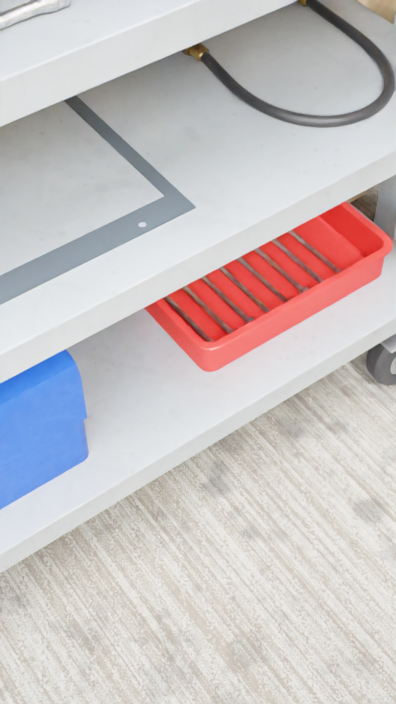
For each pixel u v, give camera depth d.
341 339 1.031
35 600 1.045
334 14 0.956
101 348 1.026
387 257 1.106
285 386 1.000
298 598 1.043
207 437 0.970
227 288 1.072
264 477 1.138
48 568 1.068
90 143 0.857
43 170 0.835
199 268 0.787
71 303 0.739
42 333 0.723
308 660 1.001
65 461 0.920
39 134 0.865
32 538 0.893
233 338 0.974
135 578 1.059
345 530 1.094
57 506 0.908
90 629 1.024
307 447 1.163
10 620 1.031
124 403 0.981
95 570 1.066
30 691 0.984
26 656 1.006
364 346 1.049
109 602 1.042
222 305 1.057
